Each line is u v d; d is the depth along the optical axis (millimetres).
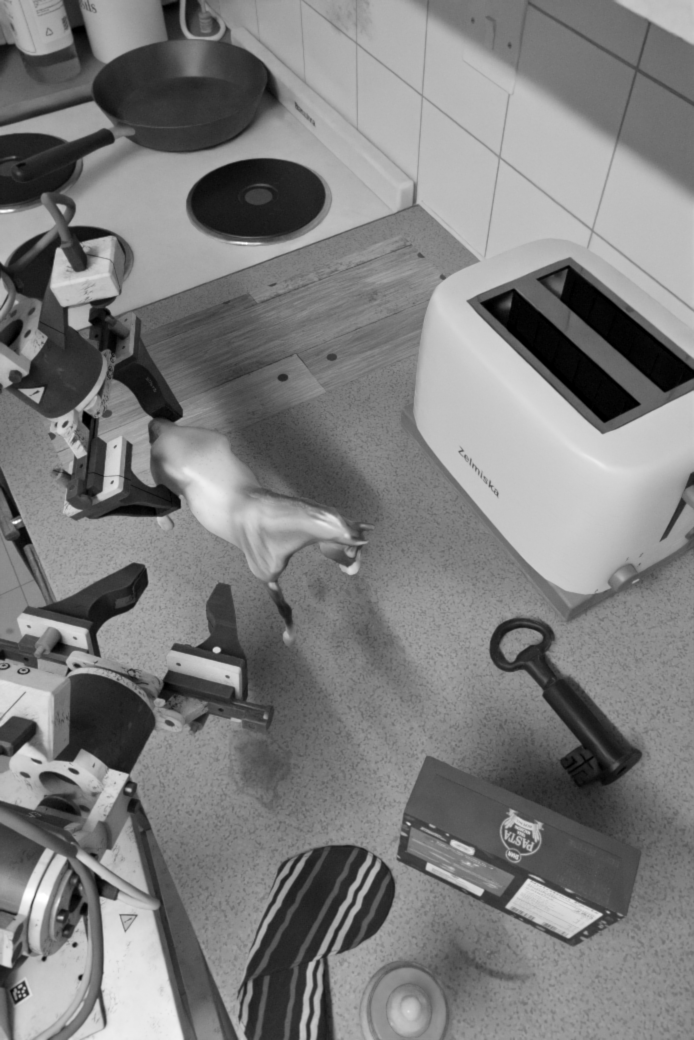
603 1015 506
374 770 598
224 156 1116
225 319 892
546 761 600
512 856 440
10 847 344
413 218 996
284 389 827
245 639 663
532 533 632
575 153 740
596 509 556
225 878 556
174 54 1206
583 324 606
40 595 1735
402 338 869
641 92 647
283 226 1007
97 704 404
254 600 684
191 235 1013
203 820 579
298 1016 502
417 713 623
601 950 527
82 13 1195
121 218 1036
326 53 1066
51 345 473
